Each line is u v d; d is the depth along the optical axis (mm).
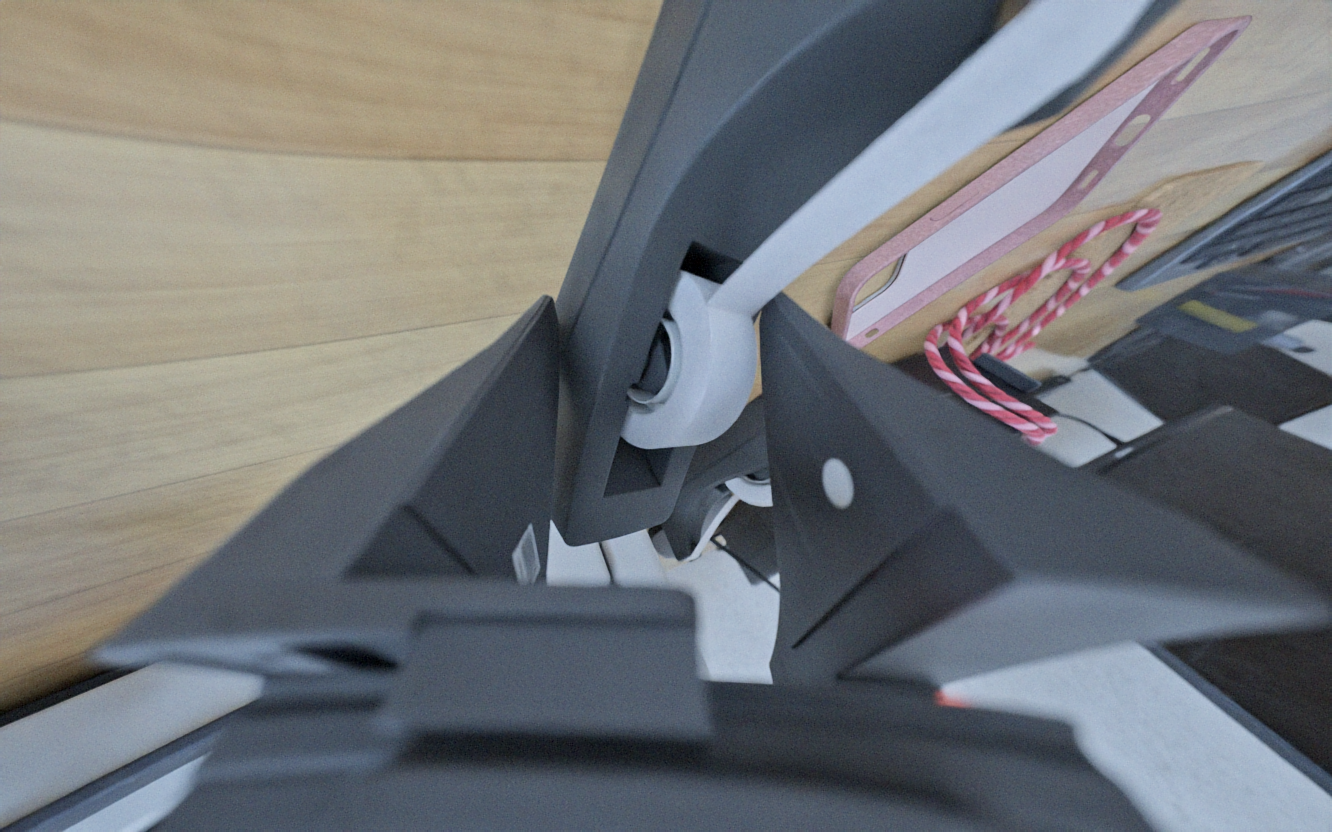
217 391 93
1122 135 184
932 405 52
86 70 57
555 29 69
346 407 110
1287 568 461
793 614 84
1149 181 237
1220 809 591
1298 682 385
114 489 103
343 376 102
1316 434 1172
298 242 77
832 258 158
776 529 91
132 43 56
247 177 68
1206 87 184
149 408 90
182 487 109
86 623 136
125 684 143
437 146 74
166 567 131
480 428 60
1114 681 672
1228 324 593
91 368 81
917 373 277
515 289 104
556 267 105
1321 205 393
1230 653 391
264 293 81
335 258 81
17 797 128
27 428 86
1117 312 534
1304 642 410
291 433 110
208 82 60
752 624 656
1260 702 369
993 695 630
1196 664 379
